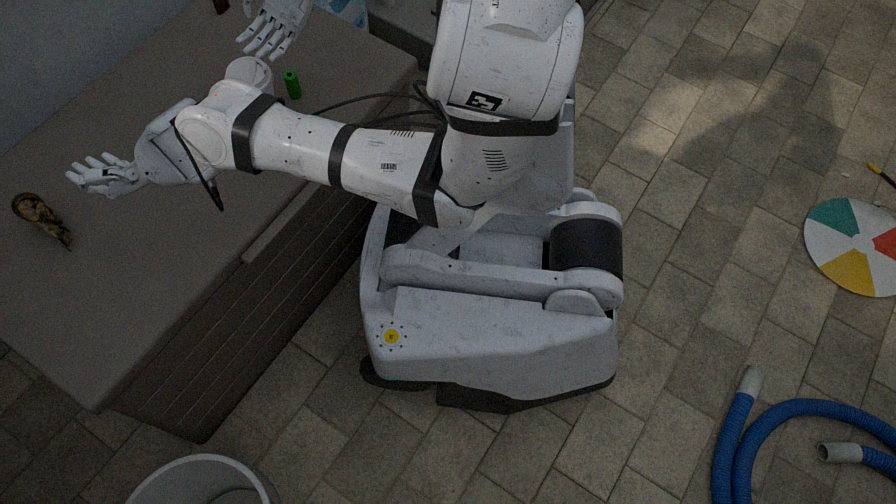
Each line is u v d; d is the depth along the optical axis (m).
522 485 1.418
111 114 1.206
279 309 1.388
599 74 2.012
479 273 1.180
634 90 1.984
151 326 1.008
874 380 1.562
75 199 1.115
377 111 1.261
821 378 1.557
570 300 1.159
